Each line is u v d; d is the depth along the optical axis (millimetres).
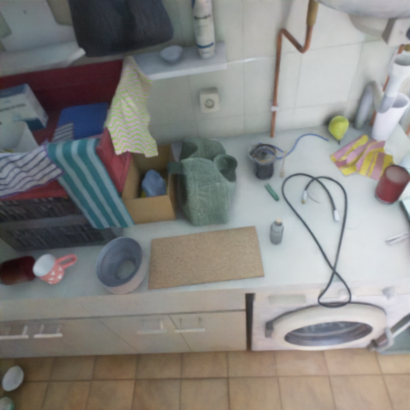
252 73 967
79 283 880
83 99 869
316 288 800
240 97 1035
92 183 642
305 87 1005
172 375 1484
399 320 1132
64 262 932
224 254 855
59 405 1480
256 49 907
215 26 857
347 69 955
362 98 1036
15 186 641
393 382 1335
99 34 786
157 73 832
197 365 1494
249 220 921
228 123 1120
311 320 960
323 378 1383
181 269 847
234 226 917
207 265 842
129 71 742
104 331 1169
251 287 797
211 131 1149
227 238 885
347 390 1343
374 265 781
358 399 1318
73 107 820
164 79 984
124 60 765
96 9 749
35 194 684
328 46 900
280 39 848
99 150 571
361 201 902
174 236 917
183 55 871
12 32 860
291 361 1443
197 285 821
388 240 811
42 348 1392
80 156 576
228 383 1429
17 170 619
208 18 764
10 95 772
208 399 1401
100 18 763
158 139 1181
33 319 1080
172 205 921
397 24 482
